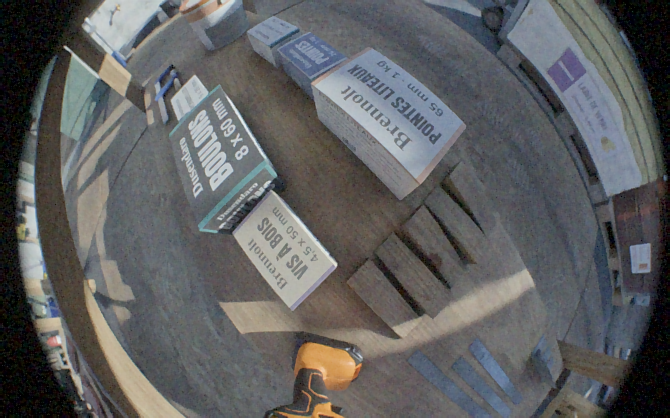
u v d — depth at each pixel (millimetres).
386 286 291
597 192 478
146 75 739
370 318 302
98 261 523
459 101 613
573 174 564
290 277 248
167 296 501
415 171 239
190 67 422
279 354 291
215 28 351
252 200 286
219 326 489
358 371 257
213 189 239
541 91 670
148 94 420
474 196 315
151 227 546
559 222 523
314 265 251
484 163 568
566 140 594
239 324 300
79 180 632
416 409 261
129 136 640
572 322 425
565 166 571
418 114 254
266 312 305
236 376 457
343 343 285
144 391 90
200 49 438
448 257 304
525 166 567
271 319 303
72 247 83
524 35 460
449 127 250
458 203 332
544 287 480
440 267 302
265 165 243
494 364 267
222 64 410
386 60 274
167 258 526
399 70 269
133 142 628
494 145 580
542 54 440
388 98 259
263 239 257
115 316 472
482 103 614
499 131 592
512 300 294
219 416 413
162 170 357
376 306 288
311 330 299
